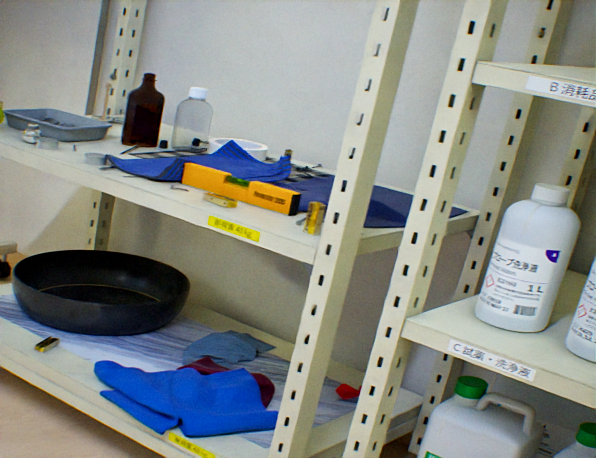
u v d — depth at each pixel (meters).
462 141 1.112
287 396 1.285
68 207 2.253
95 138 1.686
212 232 1.986
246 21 1.839
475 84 1.079
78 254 1.988
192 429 1.424
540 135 1.521
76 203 2.233
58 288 1.953
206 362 1.677
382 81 1.118
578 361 1.111
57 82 2.203
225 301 1.997
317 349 1.249
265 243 1.267
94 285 2.002
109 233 2.126
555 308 1.300
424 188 1.125
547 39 1.408
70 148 1.597
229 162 1.640
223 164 1.618
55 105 2.220
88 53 2.123
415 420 1.662
